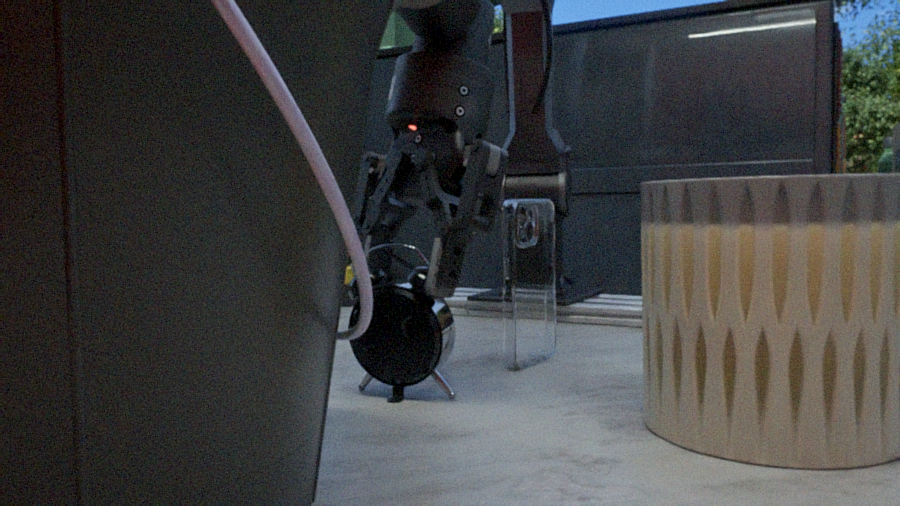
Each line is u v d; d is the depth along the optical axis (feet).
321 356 1.022
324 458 1.332
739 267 1.242
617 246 5.061
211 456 0.843
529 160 2.878
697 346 1.306
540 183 2.868
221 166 0.780
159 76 0.715
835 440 1.217
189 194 0.759
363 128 1.068
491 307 2.918
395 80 1.730
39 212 0.681
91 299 0.720
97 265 0.716
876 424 1.228
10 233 0.675
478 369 2.015
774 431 1.233
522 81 2.824
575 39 5.116
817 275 1.201
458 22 1.623
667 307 1.364
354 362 2.138
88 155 0.692
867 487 1.148
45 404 0.720
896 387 1.243
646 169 4.927
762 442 1.246
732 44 4.622
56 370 0.718
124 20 0.685
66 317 0.712
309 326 0.963
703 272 1.281
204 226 0.779
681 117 4.797
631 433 1.437
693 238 1.296
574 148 5.163
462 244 1.630
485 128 1.744
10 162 0.662
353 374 1.987
